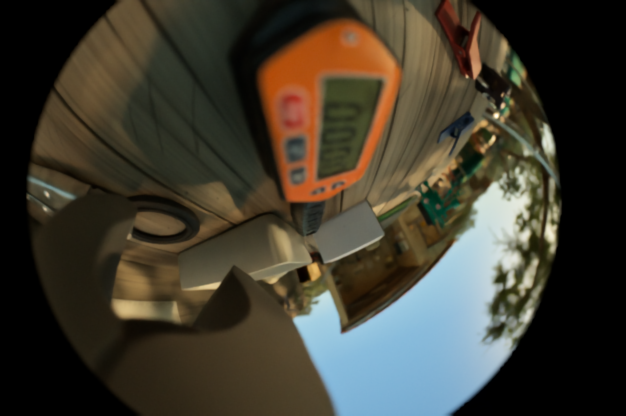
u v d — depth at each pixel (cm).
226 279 7.3
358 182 16.7
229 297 6.1
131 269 14.2
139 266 16.1
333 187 6.7
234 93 5.2
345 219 23.0
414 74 5.7
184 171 7.6
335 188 6.9
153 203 7.7
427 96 7.4
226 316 5.3
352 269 533.5
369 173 15.7
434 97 7.5
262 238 14.0
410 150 14.2
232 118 6.3
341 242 22.1
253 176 10.3
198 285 14.1
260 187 11.7
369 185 18.6
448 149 18.1
